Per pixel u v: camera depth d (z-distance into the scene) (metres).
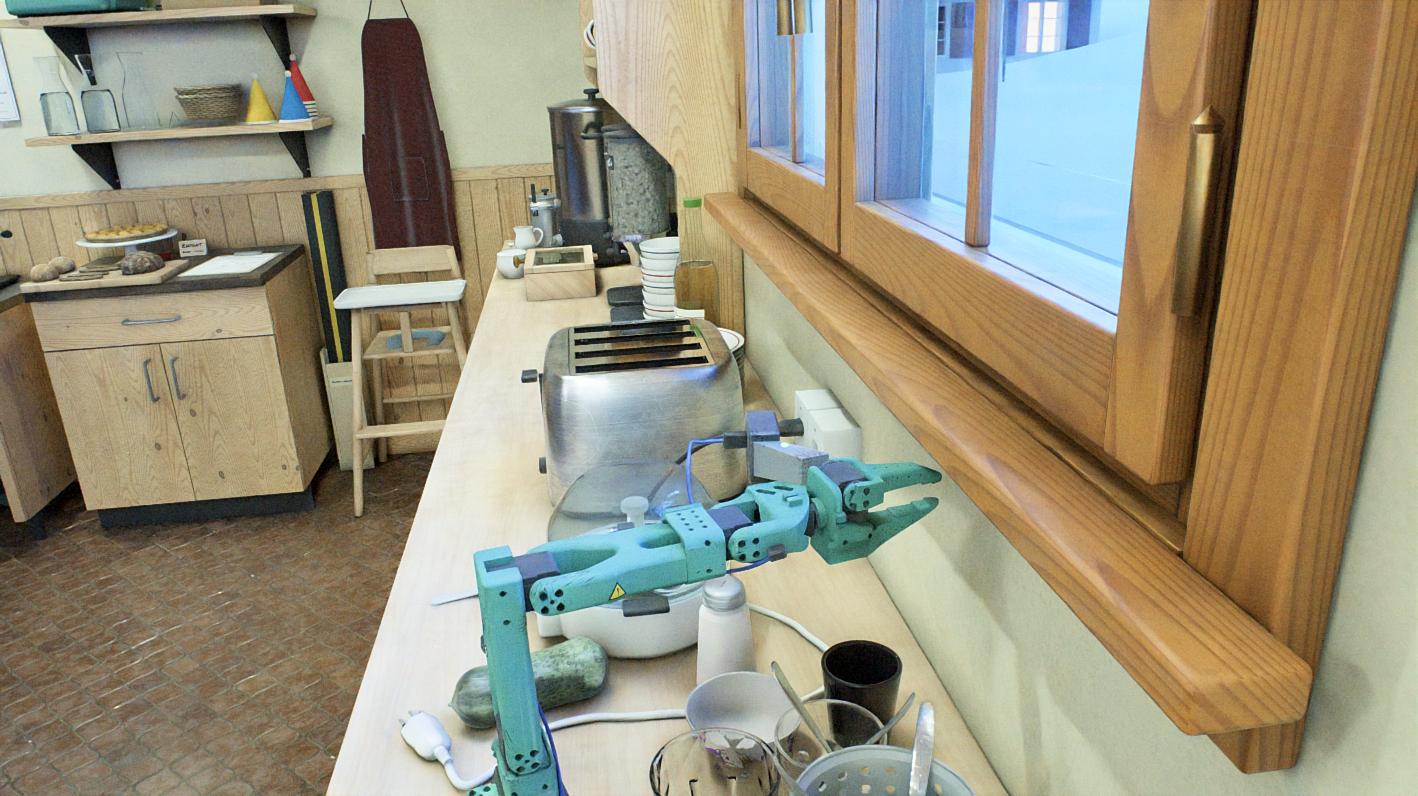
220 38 3.308
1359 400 0.371
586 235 2.704
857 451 1.130
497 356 1.964
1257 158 0.389
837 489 0.670
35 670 2.549
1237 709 0.376
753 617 1.027
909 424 0.683
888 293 0.942
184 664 2.554
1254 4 0.407
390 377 3.774
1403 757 0.375
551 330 2.133
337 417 3.667
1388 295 0.358
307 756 2.194
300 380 3.385
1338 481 0.383
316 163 3.483
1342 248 0.350
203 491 3.280
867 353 0.784
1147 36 0.446
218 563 3.075
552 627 0.977
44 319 3.028
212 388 3.169
